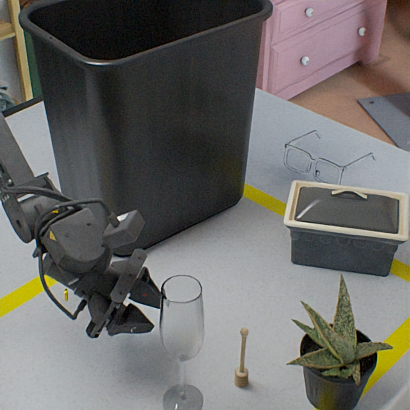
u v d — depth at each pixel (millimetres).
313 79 3679
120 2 1358
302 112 1773
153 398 1120
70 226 1024
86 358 1179
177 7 1437
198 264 1352
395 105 3628
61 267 1047
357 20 3706
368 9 3736
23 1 2852
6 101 2756
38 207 1079
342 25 3629
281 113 1768
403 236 1256
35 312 1255
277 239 1409
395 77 3876
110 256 1063
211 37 1189
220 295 1291
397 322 1246
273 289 1304
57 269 1068
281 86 3477
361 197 1296
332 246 1310
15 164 1095
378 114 3560
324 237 1299
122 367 1165
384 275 1327
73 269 1039
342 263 1329
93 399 1118
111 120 1175
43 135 1683
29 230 1074
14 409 1103
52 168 1583
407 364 1177
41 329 1226
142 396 1123
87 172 1286
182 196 1362
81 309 1061
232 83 1295
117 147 1207
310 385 1083
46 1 1273
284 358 1183
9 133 1101
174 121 1252
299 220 1294
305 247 1324
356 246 1298
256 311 1262
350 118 3554
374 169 1592
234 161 1406
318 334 1093
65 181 1381
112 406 1108
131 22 1391
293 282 1318
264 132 1702
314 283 1316
